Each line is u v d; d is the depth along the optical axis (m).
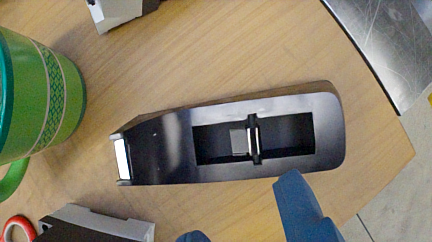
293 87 0.189
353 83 0.214
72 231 0.176
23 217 0.226
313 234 0.070
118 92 0.221
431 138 0.989
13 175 0.186
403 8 0.210
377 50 0.213
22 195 0.228
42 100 0.148
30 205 0.228
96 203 0.225
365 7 0.212
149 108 0.220
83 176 0.224
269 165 0.179
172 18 0.217
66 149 0.224
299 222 0.078
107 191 0.224
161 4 0.217
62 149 0.224
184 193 0.221
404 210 1.004
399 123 0.213
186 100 0.219
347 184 0.217
